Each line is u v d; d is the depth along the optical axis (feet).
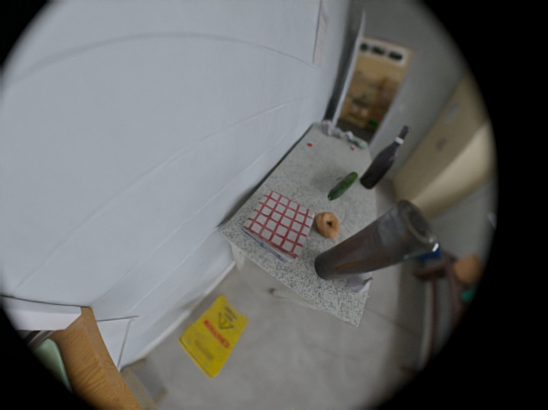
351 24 2.559
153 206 0.572
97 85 0.205
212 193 0.935
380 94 8.288
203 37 0.343
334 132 2.416
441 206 2.033
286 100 1.161
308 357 1.540
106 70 0.202
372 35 2.319
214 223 1.191
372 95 8.363
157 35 0.240
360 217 1.134
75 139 0.221
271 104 0.977
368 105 9.889
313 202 1.328
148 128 0.398
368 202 1.253
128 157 0.386
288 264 0.930
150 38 0.235
